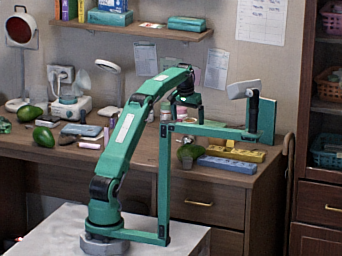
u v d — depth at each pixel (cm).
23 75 448.5
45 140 405.5
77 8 437.9
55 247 356.3
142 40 439.6
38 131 406.6
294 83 419.9
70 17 433.1
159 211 340.7
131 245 359.1
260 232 404.4
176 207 397.1
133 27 424.2
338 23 379.0
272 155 405.0
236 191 385.2
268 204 410.0
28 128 429.0
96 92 456.0
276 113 427.0
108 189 345.8
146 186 456.1
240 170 386.4
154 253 353.5
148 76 443.9
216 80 432.3
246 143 417.4
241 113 432.9
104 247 348.8
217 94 434.3
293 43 414.8
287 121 426.2
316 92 400.7
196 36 412.2
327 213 391.9
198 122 438.7
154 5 432.4
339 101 388.1
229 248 394.0
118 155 351.0
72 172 468.5
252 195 385.1
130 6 436.7
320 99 391.6
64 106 437.0
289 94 422.2
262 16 415.9
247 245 390.6
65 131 420.7
